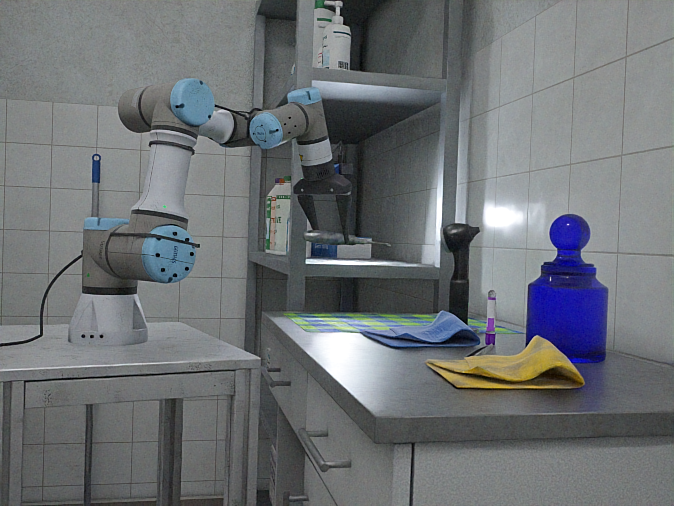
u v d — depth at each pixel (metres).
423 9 2.060
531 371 0.808
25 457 2.543
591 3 1.207
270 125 1.276
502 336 1.246
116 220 1.184
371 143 2.580
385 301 2.347
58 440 2.565
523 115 1.436
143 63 2.592
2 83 2.494
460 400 0.727
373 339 1.152
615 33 1.137
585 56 1.220
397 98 1.801
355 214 2.772
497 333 1.283
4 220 2.508
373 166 2.544
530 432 0.681
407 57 2.194
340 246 2.161
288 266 1.654
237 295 2.685
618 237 1.113
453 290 1.262
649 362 1.032
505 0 1.533
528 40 1.425
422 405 0.699
